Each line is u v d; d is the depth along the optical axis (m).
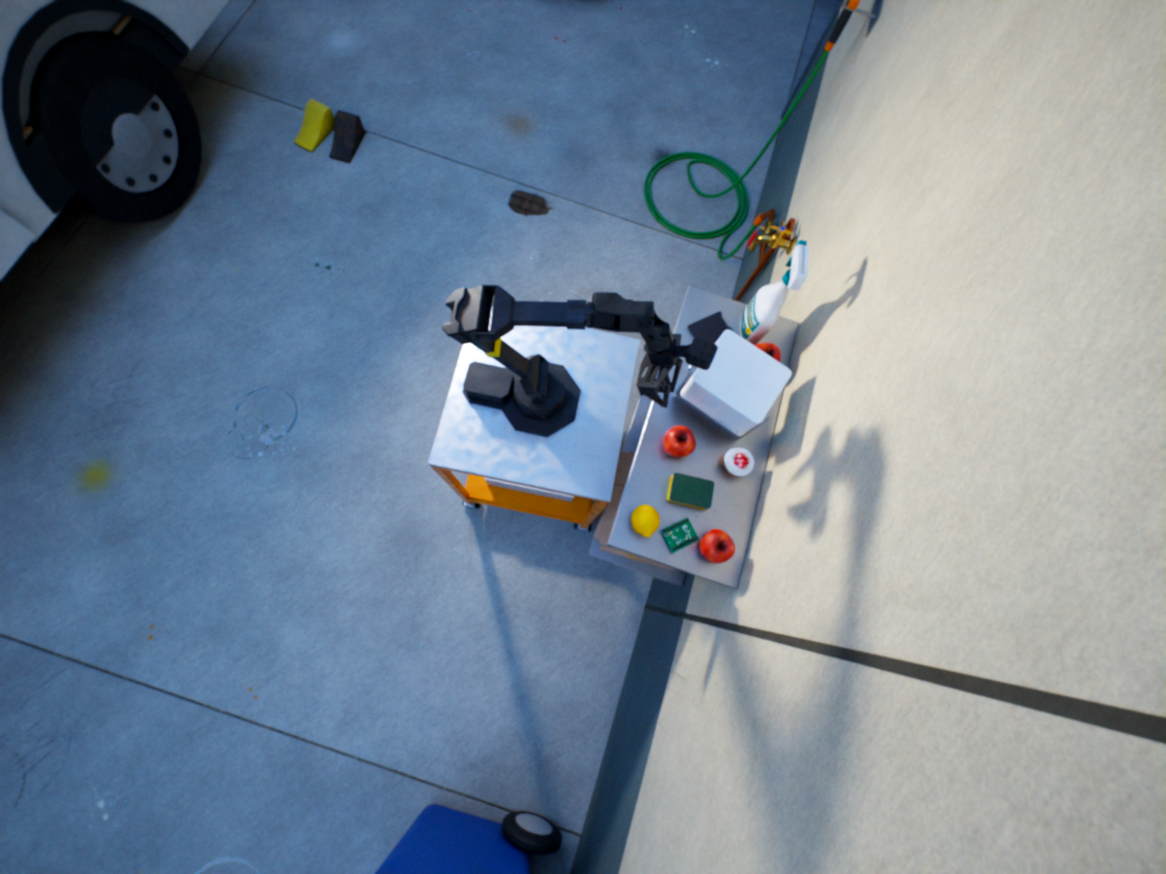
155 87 1.924
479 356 1.330
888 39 1.371
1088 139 0.557
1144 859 0.314
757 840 0.715
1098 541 0.404
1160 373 0.402
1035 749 0.398
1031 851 0.376
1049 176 0.597
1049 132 0.623
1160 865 0.306
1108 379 0.442
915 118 1.024
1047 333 0.522
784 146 2.345
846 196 1.271
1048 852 0.365
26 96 1.596
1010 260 0.613
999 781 0.416
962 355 0.640
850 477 0.801
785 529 0.966
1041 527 0.456
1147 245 0.449
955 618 0.514
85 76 1.698
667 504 1.126
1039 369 0.517
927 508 0.608
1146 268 0.442
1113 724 0.353
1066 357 0.491
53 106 1.642
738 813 0.788
